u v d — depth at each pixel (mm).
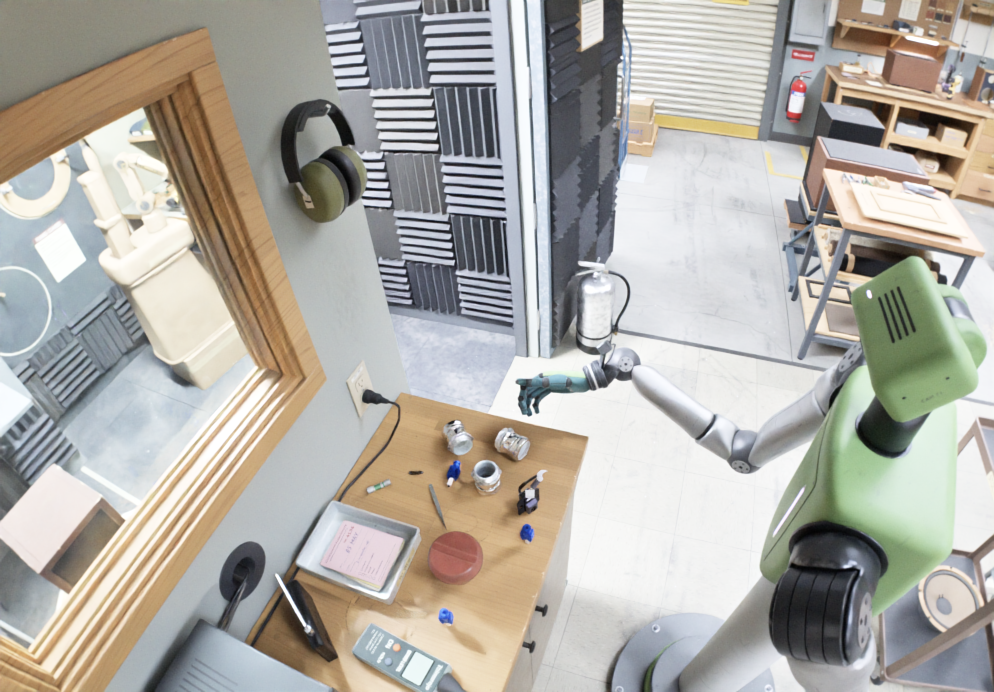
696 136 4855
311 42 750
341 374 1041
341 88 2137
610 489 2055
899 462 532
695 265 3164
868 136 2657
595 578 1781
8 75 361
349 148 807
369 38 1934
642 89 4889
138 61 479
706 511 1929
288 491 931
